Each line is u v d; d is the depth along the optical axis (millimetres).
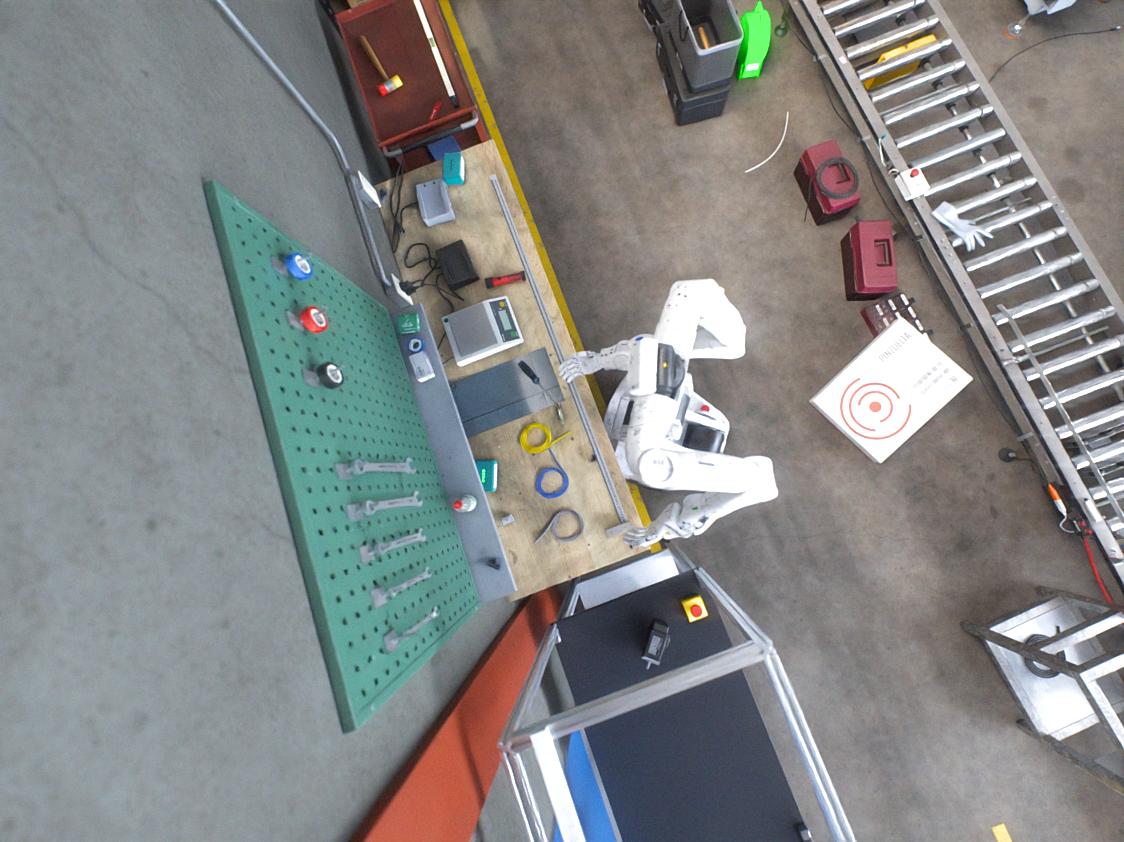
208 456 639
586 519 1665
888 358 2352
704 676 911
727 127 2773
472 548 1403
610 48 2910
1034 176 2298
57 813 371
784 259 2628
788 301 2591
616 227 2731
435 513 1264
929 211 2311
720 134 2770
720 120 2783
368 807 684
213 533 602
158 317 644
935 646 2284
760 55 2654
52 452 461
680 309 1118
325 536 782
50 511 441
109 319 572
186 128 863
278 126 1260
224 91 1049
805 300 2585
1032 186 2312
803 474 2449
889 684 2274
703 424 2074
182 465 595
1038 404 2140
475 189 1891
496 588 1381
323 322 967
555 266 2723
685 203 2721
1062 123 2626
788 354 2548
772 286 2610
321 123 1527
